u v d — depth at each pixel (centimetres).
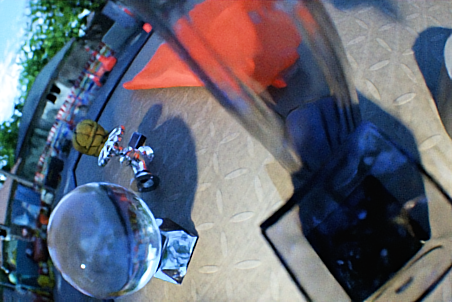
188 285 19.9
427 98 11.6
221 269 18.5
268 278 15.5
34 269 354.1
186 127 29.9
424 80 12.0
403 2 14.3
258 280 15.9
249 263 17.1
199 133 27.6
